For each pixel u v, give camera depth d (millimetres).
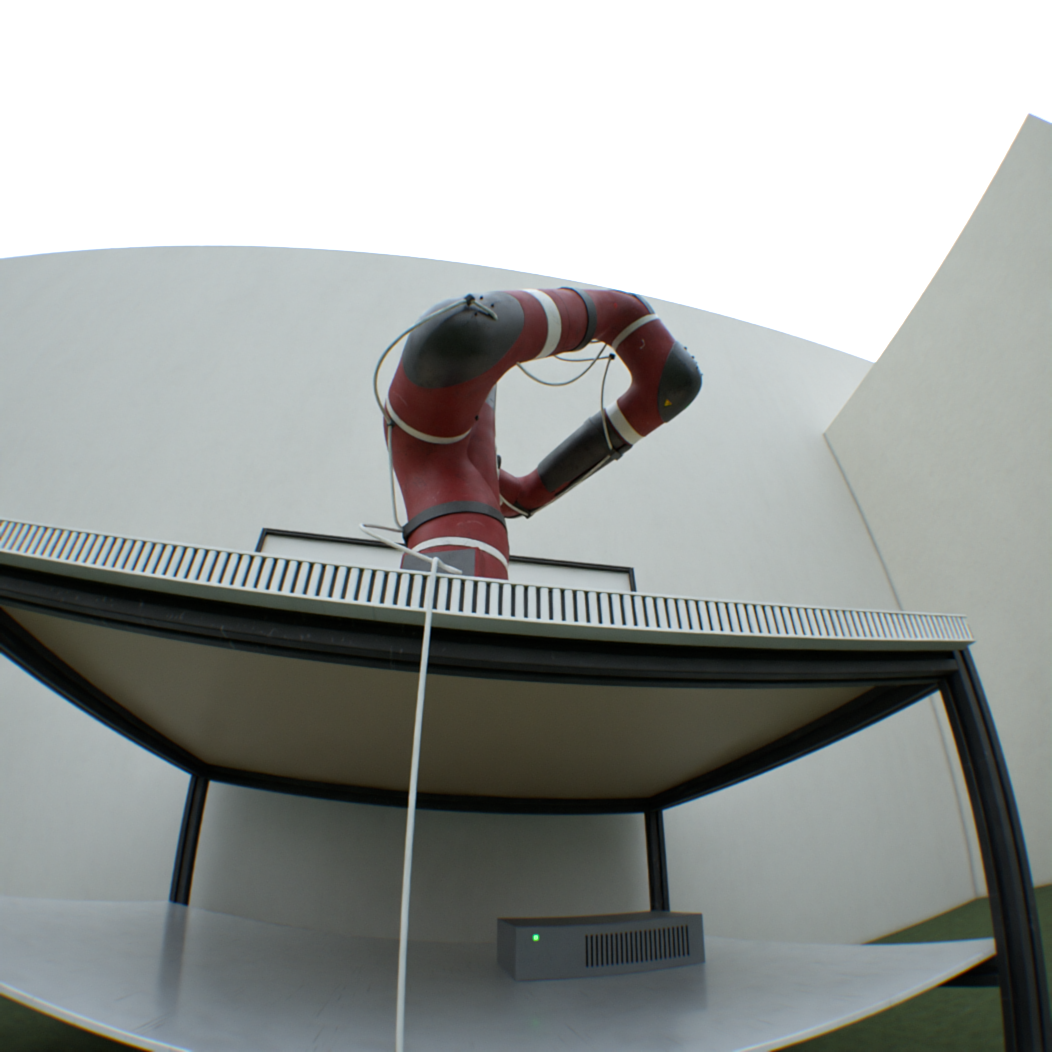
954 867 1690
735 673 548
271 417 2543
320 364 2852
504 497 1032
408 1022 482
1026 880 418
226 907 1291
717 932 1496
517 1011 559
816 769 1928
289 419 2555
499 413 2849
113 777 1426
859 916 1552
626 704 772
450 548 628
